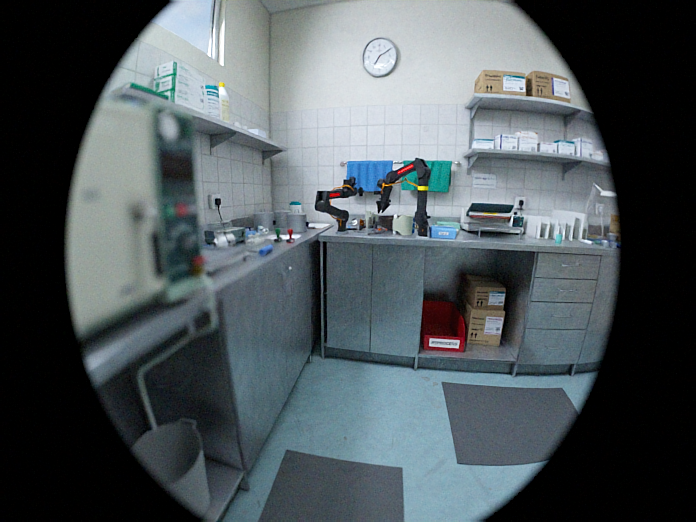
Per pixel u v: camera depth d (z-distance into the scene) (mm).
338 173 2229
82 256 359
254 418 1008
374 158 2144
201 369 866
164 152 533
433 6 1815
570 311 1469
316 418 1384
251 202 2035
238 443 911
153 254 474
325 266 1848
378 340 1777
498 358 1662
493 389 1549
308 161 2263
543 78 1549
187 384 900
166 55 1090
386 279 1684
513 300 1738
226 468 938
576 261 1410
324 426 1332
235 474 917
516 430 1219
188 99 1104
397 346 1757
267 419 1129
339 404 1489
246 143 1819
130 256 464
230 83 1648
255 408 1018
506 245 1466
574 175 1825
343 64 2049
